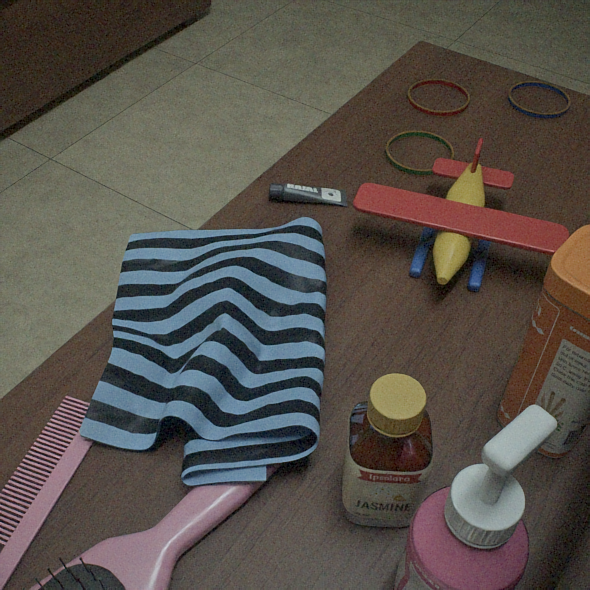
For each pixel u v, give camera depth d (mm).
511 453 292
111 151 1952
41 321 1539
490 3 2561
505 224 569
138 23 2184
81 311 1559
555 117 756
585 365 410
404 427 381
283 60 2278
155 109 2090
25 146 1969
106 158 1930
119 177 1875
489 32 2412
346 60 2279
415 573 361
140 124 2038
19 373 1445
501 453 293
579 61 2287
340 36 2386
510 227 567
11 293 1595
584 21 2476
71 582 402
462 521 324
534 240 557
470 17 2485
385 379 391
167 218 1765
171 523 431
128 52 2202
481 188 611
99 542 427
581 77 2220
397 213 578
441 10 2519
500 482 311
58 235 1724
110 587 401
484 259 599
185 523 432
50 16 1901
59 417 500
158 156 1936
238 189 1841
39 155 1941
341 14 2494
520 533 353
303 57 2291
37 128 2028
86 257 1673
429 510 362
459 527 329
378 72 2230
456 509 325
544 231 564
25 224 1751
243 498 450
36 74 1946
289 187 652
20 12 1818
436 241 572
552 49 2338
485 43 2360
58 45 1966
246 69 2241
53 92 2024
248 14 2493
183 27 2430
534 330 426
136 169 1897
